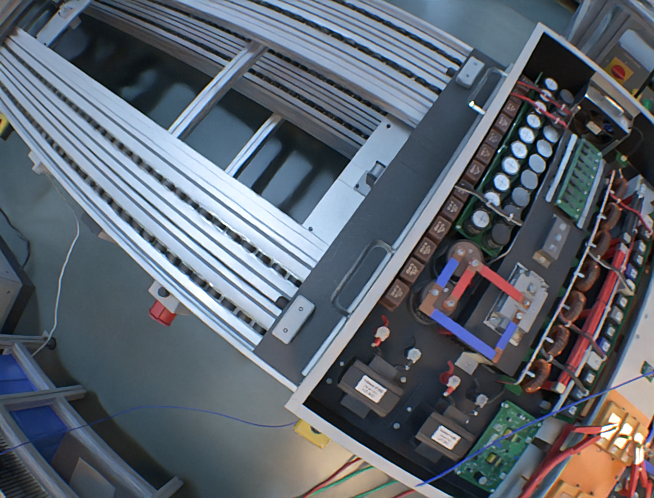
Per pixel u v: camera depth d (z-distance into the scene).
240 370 1.387
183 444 1.330
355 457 1.307
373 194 0.714
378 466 0.452
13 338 1.152
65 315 1.446
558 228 0.578
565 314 0.560
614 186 0.619
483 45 1.650
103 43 1.754
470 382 0.626
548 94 0.623
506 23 1.685
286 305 0.679
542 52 0.650
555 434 0.605
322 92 1.278
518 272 0.588
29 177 1.598
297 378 0.653
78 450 1.052
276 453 1.318
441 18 1.690
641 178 0.639
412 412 0.611
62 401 1.106
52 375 1.391
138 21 1.407
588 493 0.434
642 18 0.562
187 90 1.640
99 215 0.764
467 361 0.631
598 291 0.647
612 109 0.597
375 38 0.837
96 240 1.510
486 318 0.580
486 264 0.664
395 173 0.721
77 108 0.843
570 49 0.577
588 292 0.647
